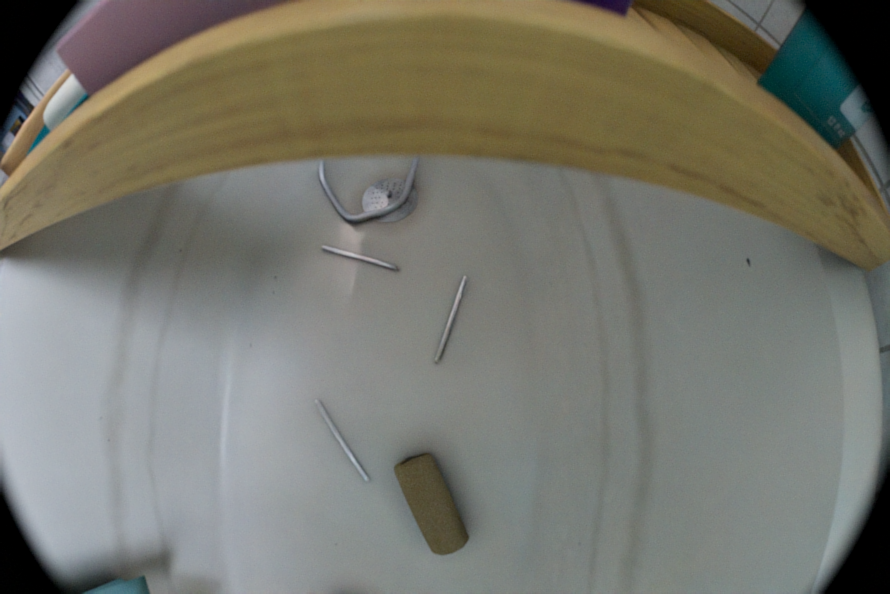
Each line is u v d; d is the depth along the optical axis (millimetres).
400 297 508
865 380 52
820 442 72
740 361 148
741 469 127
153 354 315
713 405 168
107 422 222
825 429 71
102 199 60
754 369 135
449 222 548
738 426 140
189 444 358
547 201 457
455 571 379
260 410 448
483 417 453
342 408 456
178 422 346
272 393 458
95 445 194
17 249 100
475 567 381
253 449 428
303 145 57
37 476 95
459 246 534
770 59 84
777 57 55
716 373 170
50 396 142
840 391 66
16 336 103
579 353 383
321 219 549
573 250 404
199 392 396
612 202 312
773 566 68
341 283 514
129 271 272
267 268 516
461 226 545
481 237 538
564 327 422
